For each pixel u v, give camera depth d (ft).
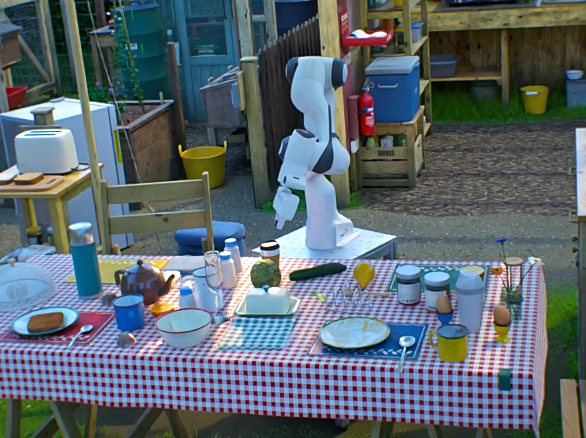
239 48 20.313
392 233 18.671
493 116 26.685
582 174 11.835
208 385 8.850
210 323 9.136
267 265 10.049
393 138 22.052
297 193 21.599
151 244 19.185
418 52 28.064
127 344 9.179
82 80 13.771
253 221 20.016
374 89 20.909
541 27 27.764
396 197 20.758
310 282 10.322
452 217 19.263
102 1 33.431
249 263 10.993
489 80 27.520
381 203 20.455
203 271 9.927
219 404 8.849
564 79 26.953
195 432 12.333
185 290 9.471
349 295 9.915
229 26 27.660
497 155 23.187
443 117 27.177
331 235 12.008
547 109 27.157
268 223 19.819
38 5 33.419
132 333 9.467
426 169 22.544
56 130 15.455
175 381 8.931
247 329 9.309
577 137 13.449
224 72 28.167
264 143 21.870
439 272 9.393
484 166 22.410
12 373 9.363
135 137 21.125
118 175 18.626
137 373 9.012
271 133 21.236
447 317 8.909
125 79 27.502
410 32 22.047
